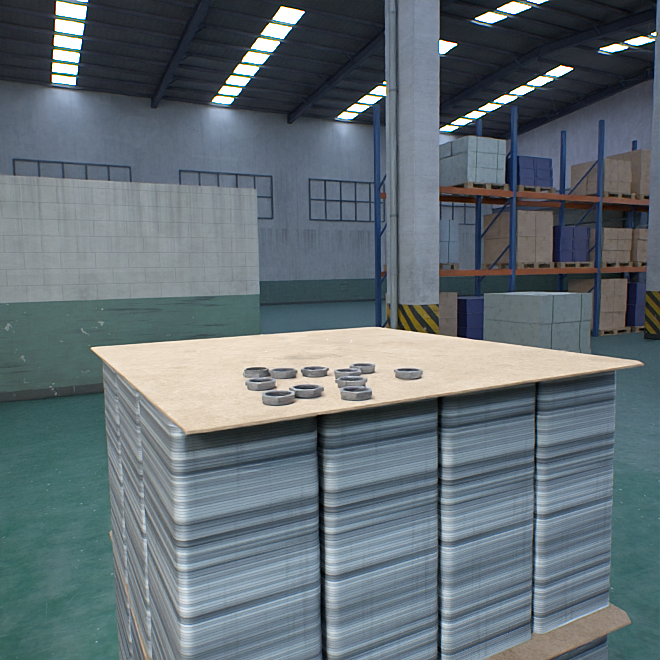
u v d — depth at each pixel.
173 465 0.827
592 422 1.227
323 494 0.952
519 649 1.159
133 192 7.356
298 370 1.196
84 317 7.209
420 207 8.193
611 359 1.264
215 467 0.844
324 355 1.409
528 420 1.137
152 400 0.931
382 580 1.002
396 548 1.012
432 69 8.096
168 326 7.699
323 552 0.965
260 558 0.892
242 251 8.089
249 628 0.892
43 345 7.021
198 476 0.834
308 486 0.919
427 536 1.043
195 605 0.849
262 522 0.887
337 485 0.944
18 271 6.833
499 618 1.144
